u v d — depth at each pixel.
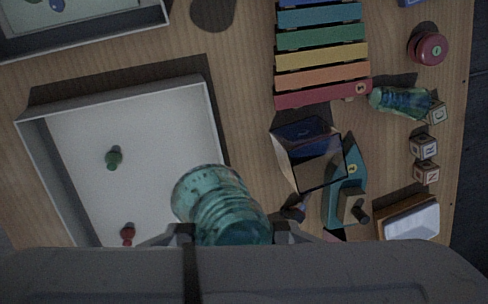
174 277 0.137
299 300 0.128
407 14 0.522
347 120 0.561
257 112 0.510
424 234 0.663
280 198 0.580
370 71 0.540
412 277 0.138
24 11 0.371
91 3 0.388
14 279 0.130
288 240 0.201
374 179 0.625
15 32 0.375
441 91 0.596
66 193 0.465
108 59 0.425
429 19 0.536
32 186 0.454
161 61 0.445
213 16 0.443
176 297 0.128
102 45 0.417
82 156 0.456
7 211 0.456
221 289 0.130
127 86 0.444
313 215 0.615
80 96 0.429
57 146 0.442
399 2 0.505
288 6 0.449
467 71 0.597
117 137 0.461
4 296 0.119
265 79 0.495
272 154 0.544
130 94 0.407
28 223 0.471
